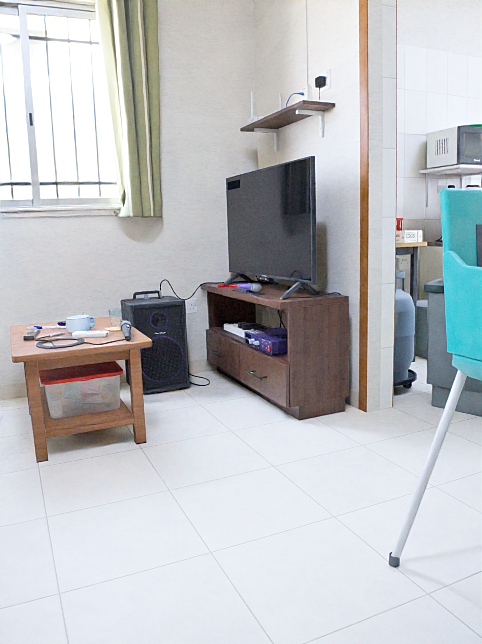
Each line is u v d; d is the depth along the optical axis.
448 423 1.248
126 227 2.976
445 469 1.866
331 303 2.381
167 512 1.645
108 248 2.953
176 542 1.481
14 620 1.177
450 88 3.766
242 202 2.942
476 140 3.499
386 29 2.213
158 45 2.752
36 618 1.184
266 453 2.063
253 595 1.250
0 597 1.256
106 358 2.090
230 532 1.524
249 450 2.096
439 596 1.216
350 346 2.546
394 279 2.425
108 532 1.539
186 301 3.172
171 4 2.886
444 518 1.550
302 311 2.325
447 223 1.206
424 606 1.186
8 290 2.771
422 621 1.139
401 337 2.687
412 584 1.264
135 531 1.542
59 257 2.853
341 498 1.696
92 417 2.148
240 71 3.108
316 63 2.553
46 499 1.743
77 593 1.270
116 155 2.854
